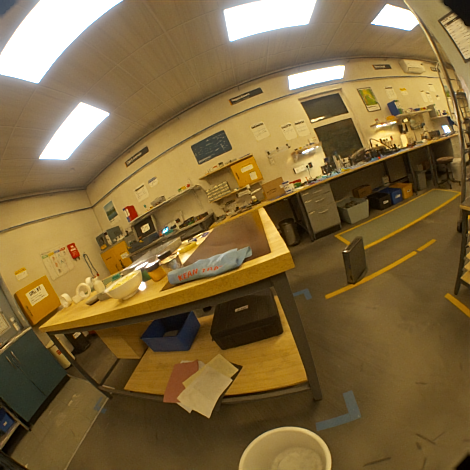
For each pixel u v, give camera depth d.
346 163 2.444
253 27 1.138
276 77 2.277
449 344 0.357
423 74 1.394
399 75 1.672
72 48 0.548
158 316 0.518
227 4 0.743
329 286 1.378
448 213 1.072
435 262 0.821
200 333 1.253
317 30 1.205
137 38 0.854
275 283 0.422
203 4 0.693
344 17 0.835
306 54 1.827
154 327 1.349
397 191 1.960
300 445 0.407
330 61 1.918
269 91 2.387
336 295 1.237
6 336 0.913
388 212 1.937
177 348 1.116
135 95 1.709
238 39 1.327
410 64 1.329
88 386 1.148
